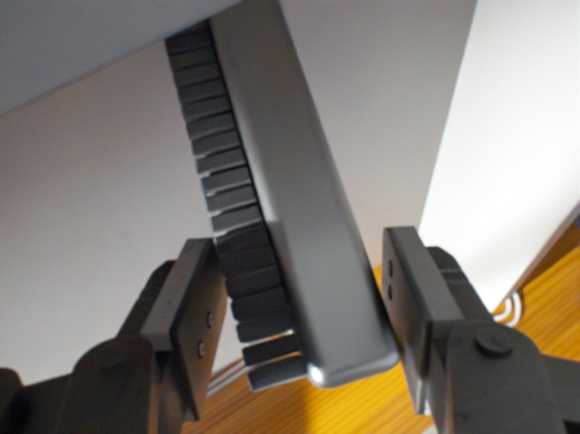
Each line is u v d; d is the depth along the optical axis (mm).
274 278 90
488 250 325
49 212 163
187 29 108
